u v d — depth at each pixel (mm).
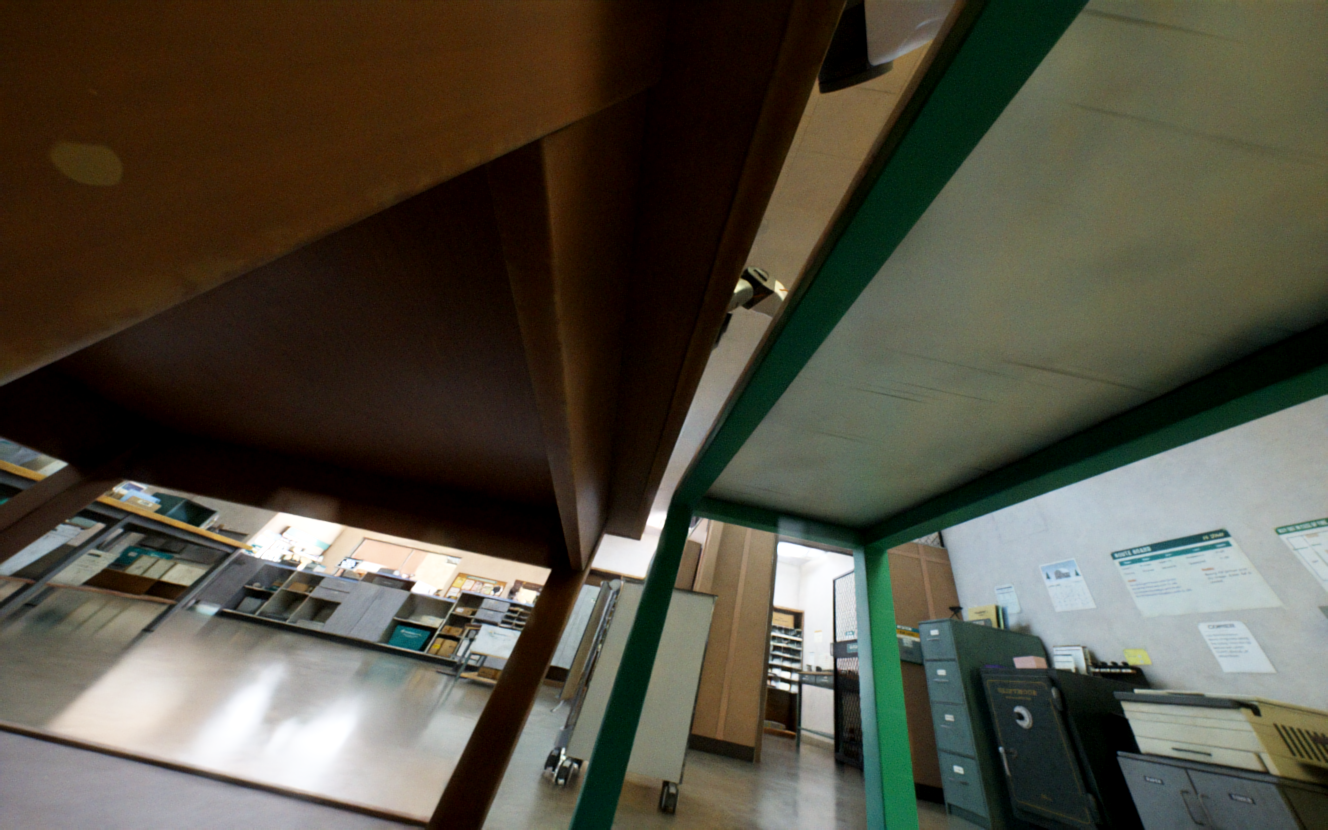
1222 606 2282
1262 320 270
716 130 231
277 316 464
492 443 653
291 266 390
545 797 1347
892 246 242
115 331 50
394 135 77
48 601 3497
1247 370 290
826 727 5413
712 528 4172
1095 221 239
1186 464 2660
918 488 536
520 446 643
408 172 83
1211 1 165
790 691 6297
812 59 197
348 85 66
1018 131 211
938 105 184
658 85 218
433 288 380
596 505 630
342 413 660
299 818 522
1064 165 219
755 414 410
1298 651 1985
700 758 2697
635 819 1323
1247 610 2189
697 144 239
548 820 1166
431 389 541
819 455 512
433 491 900
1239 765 1665
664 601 560
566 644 6379
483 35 89
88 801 462
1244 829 1572
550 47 114
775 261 2576
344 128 67
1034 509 3592
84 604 3824
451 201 300
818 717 5667
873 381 384
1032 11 156
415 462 796
